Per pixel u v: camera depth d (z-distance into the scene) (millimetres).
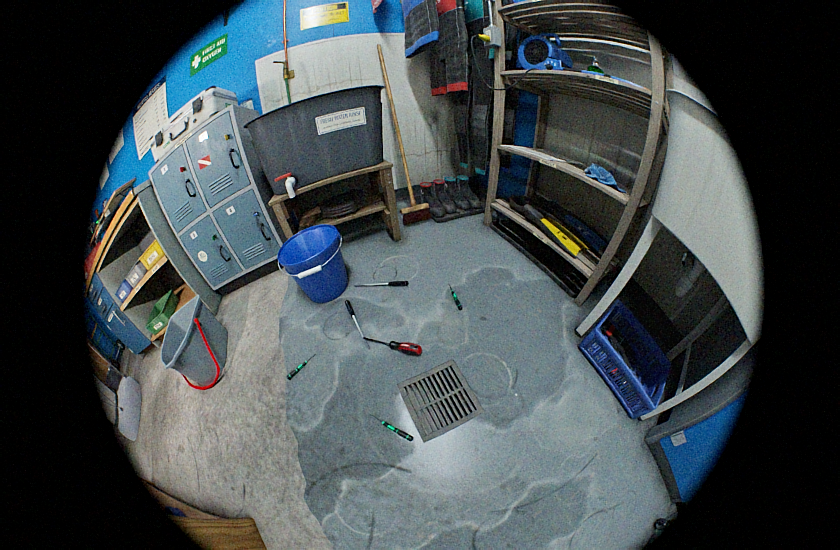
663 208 210
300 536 194
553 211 920
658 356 393
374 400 543
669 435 169
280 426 458
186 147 293
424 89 952
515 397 519
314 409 512
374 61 696
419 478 381
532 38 310
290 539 172
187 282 578
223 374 554
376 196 1105
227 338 681
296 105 443
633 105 235
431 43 503
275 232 847
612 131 471
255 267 897
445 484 365
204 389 473
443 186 1302
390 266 956
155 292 625
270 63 411
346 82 746
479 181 1640
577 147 708
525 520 246
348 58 621
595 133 564
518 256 967
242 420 441
